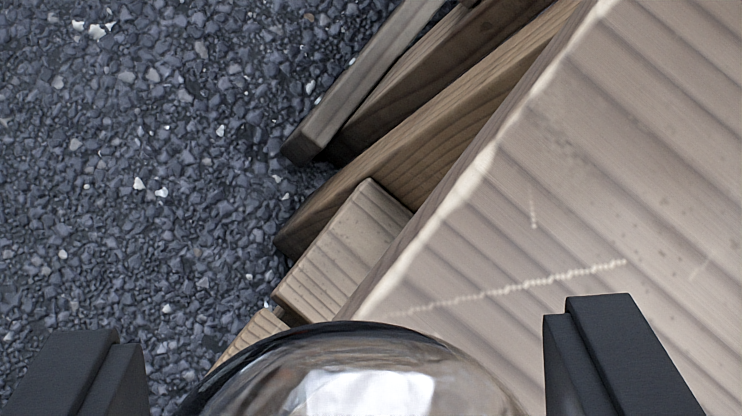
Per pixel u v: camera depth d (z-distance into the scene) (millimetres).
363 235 831
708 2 313
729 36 313
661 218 303
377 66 1049
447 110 715
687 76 309
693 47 311
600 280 298
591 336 122
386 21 1095
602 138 303
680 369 299
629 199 302
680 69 309
